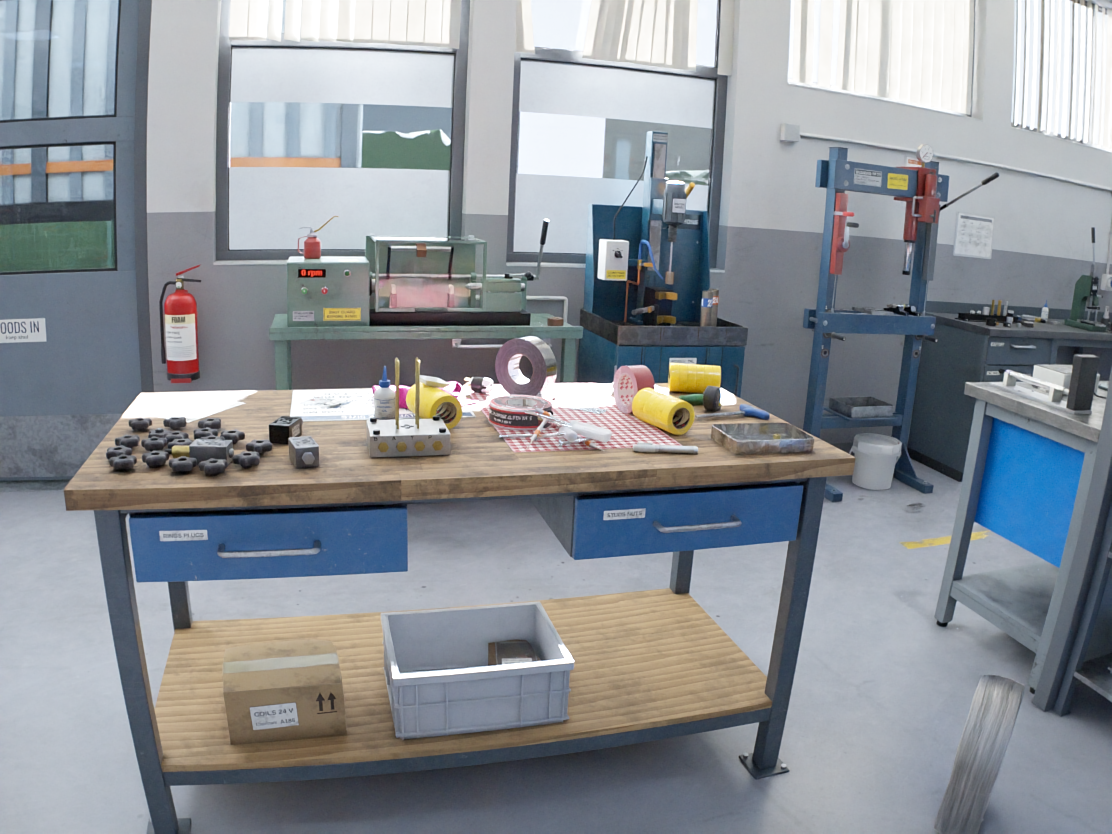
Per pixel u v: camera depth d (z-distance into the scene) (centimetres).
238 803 179.2
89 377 367.5
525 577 311.0
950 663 253.2
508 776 198.4
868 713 227.0
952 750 207.2
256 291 367.8
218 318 366.0
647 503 171.2
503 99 375.7
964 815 158.4
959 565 271.5
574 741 183.7
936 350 457.8
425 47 369.5
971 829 158.4
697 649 221.6
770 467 173.6
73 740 192.1
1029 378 245.2
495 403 192.2
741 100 406.0
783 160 420.3
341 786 189.8
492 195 385.8
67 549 303.7
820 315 403.4
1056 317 498.6
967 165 452.2
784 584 192.3
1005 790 188.1
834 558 337.0
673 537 175.0
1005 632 246.3
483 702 180.0
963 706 228.2
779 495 179.7
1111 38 468.0
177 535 146.9
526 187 401.6
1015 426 250.5
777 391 453.1
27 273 348.1
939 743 210.8
